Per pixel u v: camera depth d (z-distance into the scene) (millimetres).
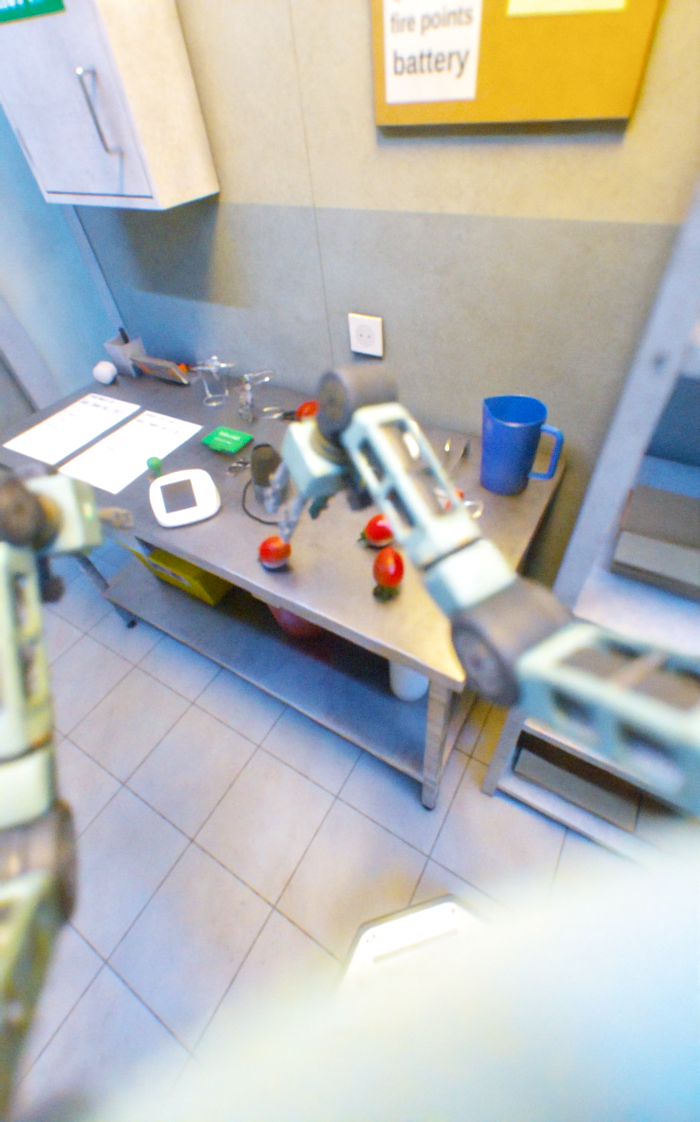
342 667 1403
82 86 810
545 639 402
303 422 613
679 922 94
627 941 92
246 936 1173
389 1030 86
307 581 840
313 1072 84
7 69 910
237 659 1449
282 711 1573
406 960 93
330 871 1254
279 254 1064
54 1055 1053
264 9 776
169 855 1307
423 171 810
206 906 1221
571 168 708
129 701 1639
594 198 717
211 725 1557
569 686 332
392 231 903
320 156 881
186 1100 83
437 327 983
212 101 917
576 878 101
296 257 1046
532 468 1014
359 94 785
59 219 2208
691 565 684
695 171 643
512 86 671
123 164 915
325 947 1148
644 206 694
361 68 760
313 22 753
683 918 94
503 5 624
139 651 1779
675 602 684
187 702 1620
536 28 622
